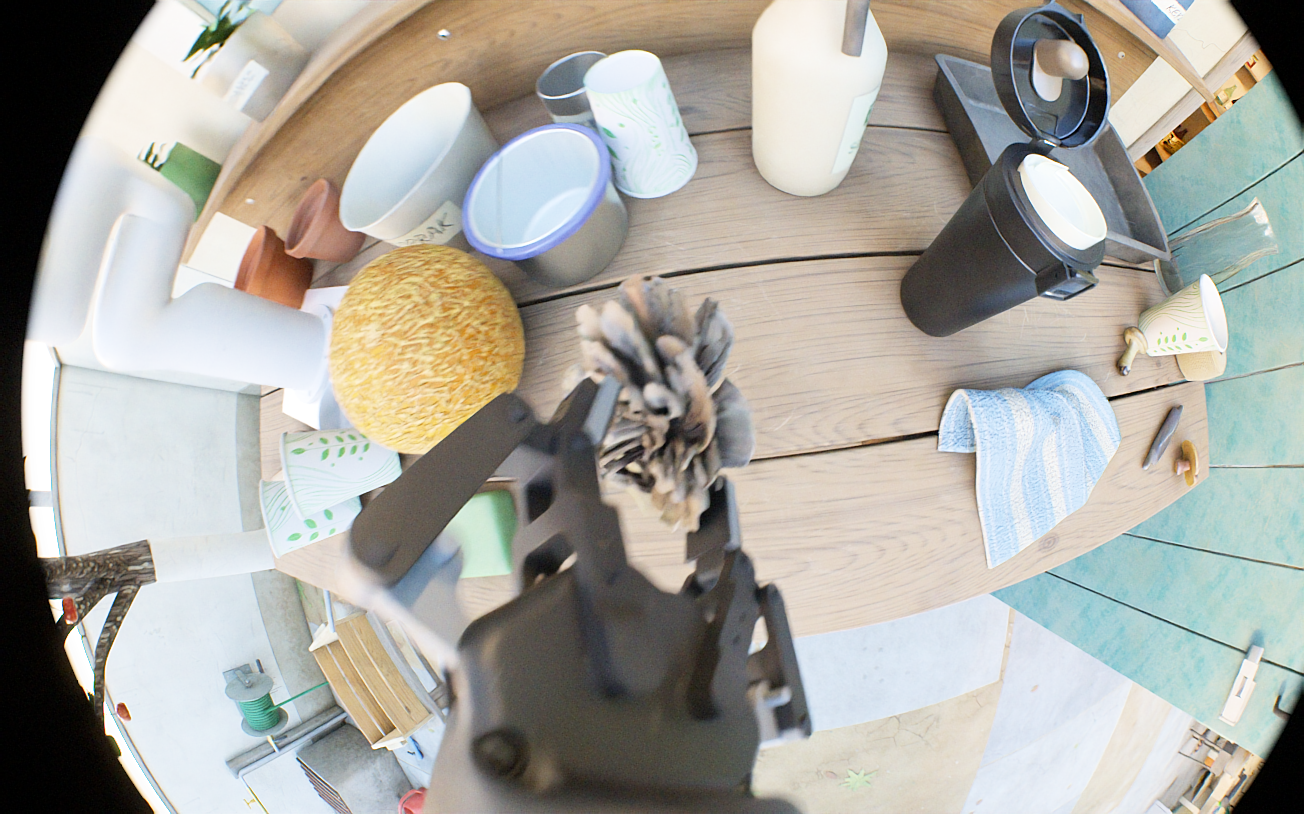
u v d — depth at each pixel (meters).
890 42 0.272
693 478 0.137
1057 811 0.615
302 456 0.201
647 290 0.153
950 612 0.932
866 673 0.948
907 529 0.250
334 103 0.216
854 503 0.258
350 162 0.319
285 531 0.206
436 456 0.061
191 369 0.141
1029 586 0.707
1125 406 0.224
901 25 0.243
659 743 0.057
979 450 0.224
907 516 0.251
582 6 0.228
